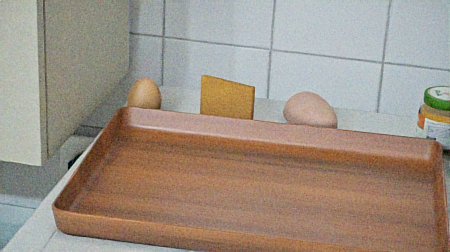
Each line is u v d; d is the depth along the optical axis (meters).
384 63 1.324
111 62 1.304
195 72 1.385
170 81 1.398
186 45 1.372
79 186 1.042
